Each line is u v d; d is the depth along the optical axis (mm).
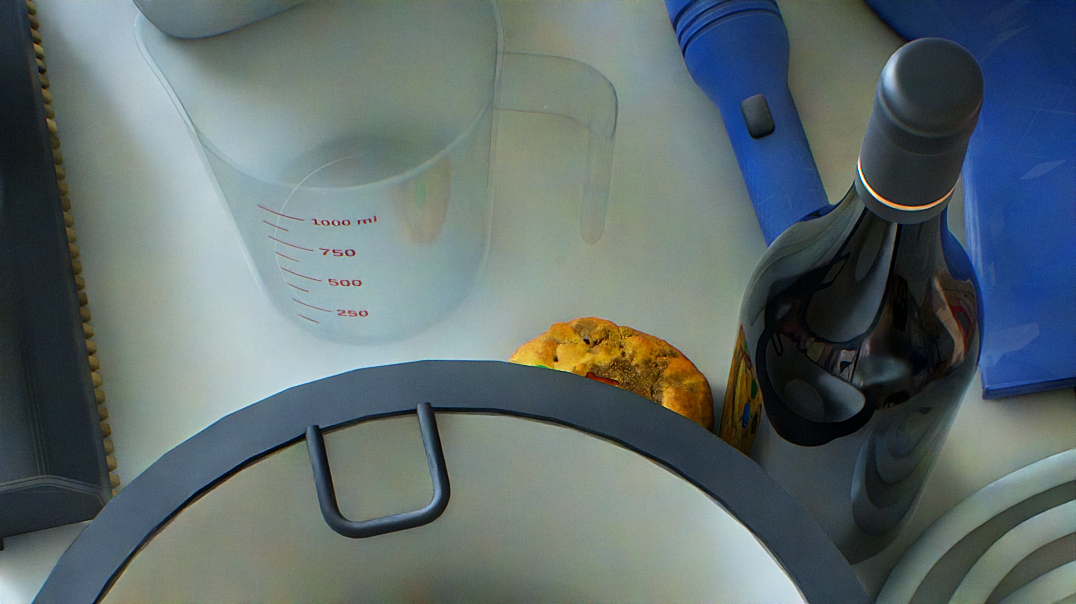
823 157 932
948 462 888
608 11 954
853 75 945
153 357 900
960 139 613
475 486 808
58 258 872
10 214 858
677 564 800
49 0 954
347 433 784
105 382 897
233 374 898
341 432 783
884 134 617
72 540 875
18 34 903
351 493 803
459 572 838
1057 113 920
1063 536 878
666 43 949
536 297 910
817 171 902
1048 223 908
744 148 903
